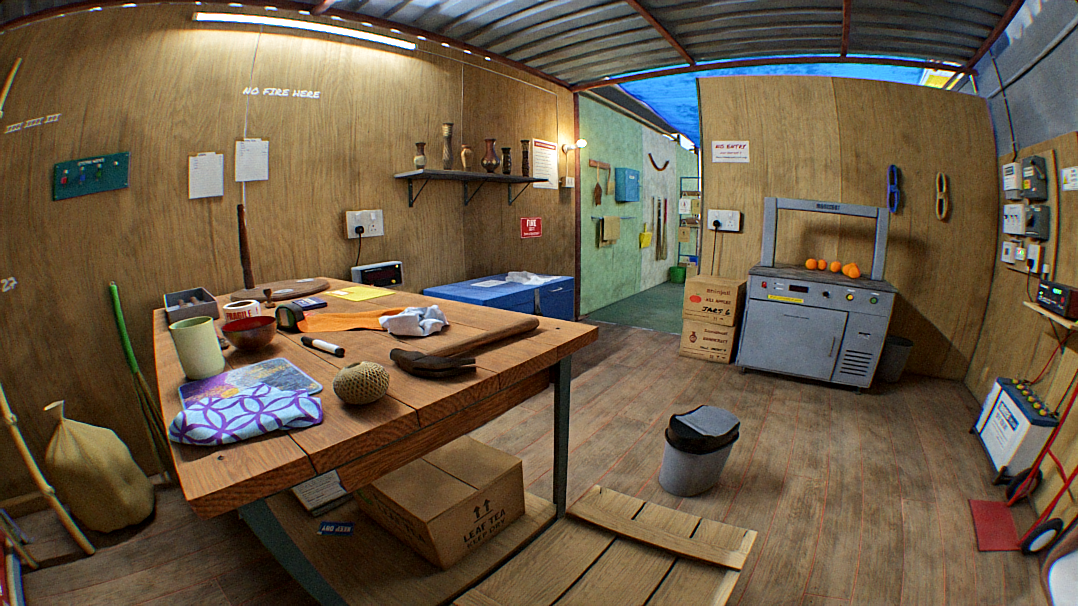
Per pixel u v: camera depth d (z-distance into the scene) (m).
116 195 0.801
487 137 2.245
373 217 1.717
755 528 0.946
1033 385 0.772
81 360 0.753
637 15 1.608
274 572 0.717
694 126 4.336
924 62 1.195
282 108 1.252
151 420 0.930
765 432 1.513
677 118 4.146
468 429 0.672
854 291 1.641
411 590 0.634
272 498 0.881
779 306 1.907
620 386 2.090
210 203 1.136
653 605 0.474
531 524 0.891
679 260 5.436
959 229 1.485
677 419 1.187
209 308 0.842
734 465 1.307
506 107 2.309
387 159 1.752
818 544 0.802
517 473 0.866
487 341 0.680
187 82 0.870
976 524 0.551
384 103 1.640
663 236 4.913
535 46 2.045
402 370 0.578
